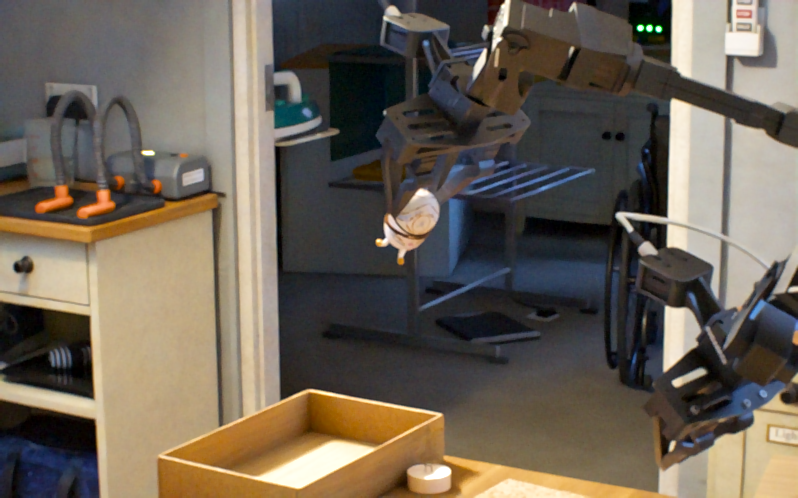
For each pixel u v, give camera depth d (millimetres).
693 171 3030
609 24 1404
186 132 3612
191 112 3596
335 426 1681
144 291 3408
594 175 6729
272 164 3625
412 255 5172
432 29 1456
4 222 3332
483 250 6652
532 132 6824
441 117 1440
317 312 5708
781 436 2676
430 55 1451
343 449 1642
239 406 3664
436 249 6191
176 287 3501
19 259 3368
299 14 6862
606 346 4686
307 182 6215
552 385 4861
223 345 3668
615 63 1380
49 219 3287
